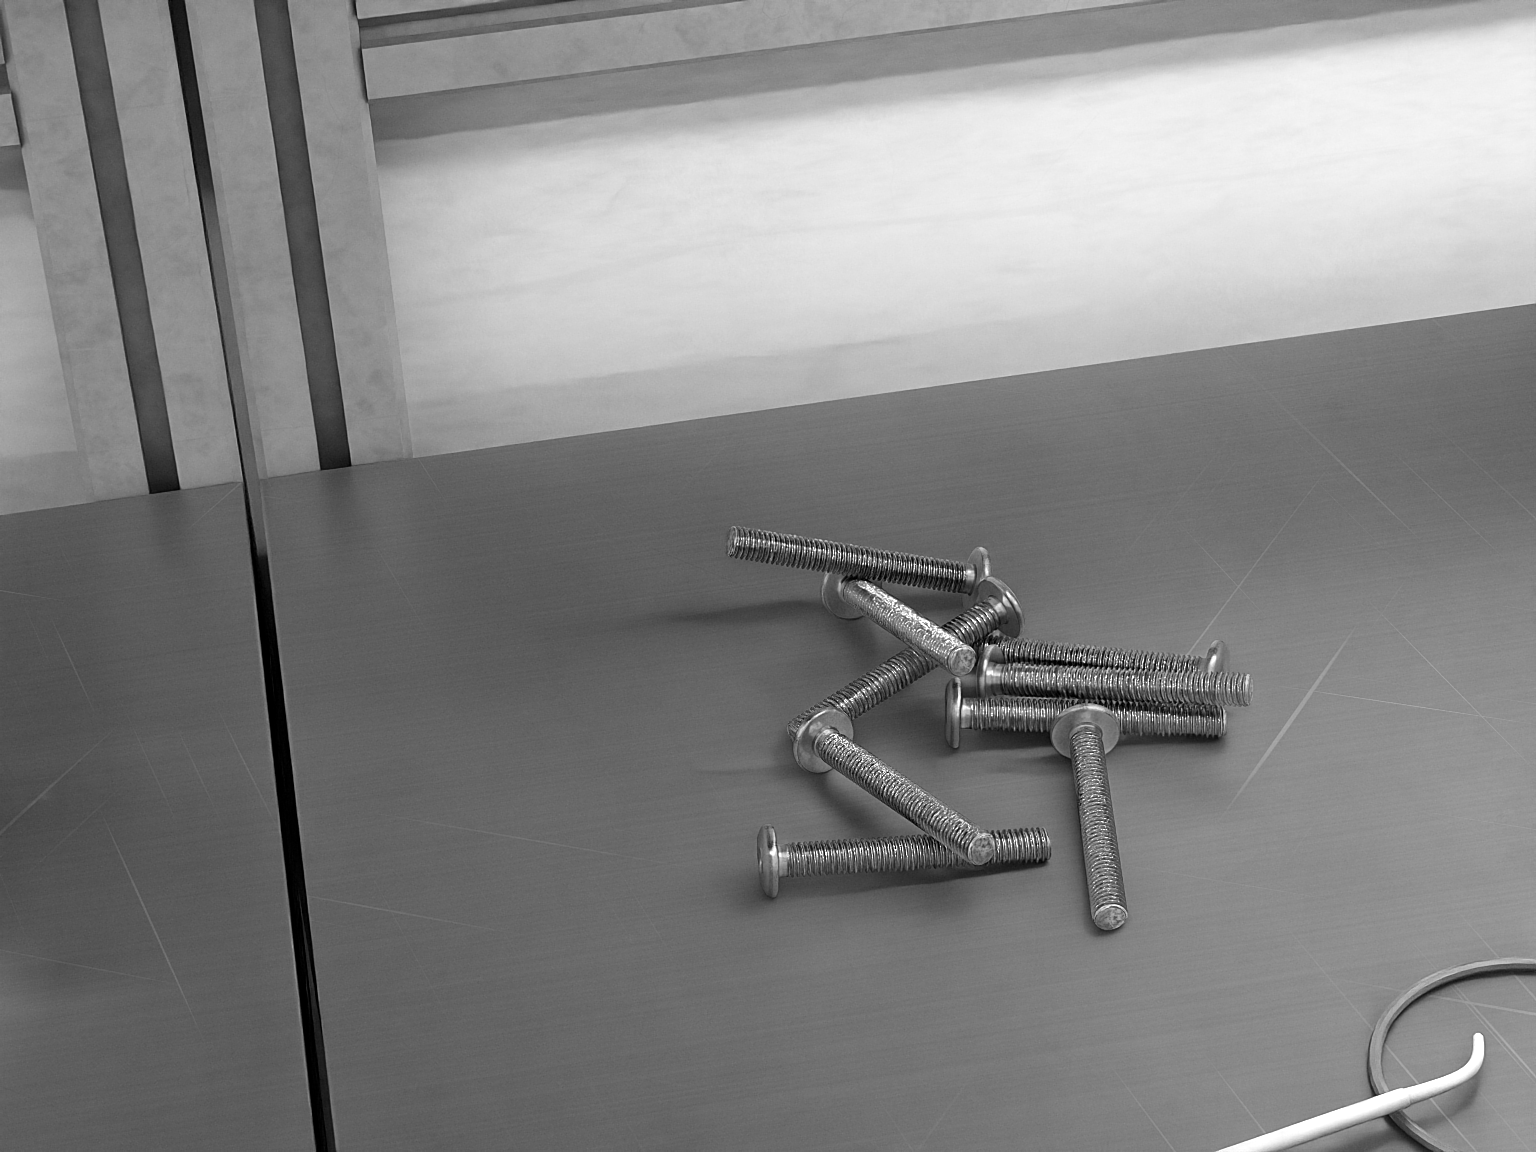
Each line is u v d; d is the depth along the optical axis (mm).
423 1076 800
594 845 860
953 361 1091
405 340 1057
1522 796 856
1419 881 834
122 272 968
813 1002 812
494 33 936
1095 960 818
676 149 1039
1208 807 859
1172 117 1060
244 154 942
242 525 975
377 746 895
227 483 993
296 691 914
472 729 898
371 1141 784
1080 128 1057
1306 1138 759
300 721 905
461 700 908
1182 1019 802
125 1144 788
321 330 987
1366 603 920
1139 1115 778
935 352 1088
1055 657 897
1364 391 998
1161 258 1084
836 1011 809
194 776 889
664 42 945
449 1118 789
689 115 1034
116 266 967
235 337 1048
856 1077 792
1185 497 962
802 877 847
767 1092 790
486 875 853
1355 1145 768
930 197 1061
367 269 966
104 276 954
